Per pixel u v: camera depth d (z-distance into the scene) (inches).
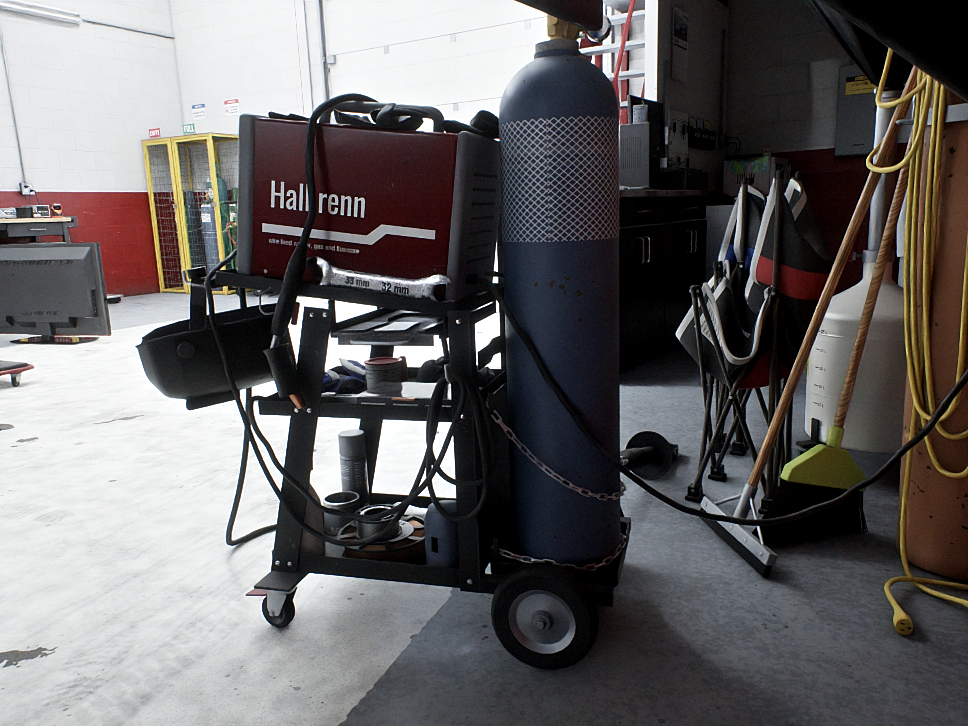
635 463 86.98
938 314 65.43
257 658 59.81
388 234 58.08
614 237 57.60
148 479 102.24
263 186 60.16
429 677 56.42
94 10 335.67
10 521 89.90
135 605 68.93
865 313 74.12
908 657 57.05
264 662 59.23
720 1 231.47
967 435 64.77
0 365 164.79
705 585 68.33
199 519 87.86
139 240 359.38
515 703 53.13
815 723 50.26
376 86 309.01
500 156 57.96
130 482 101.38
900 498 71.84
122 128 349.15
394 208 57.56
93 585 73.11
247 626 64.51
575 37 59.97
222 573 74.28
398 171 56.93
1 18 305.49
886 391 86.25
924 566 69.37
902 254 152.66
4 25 306.50
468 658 58.58
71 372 178.30
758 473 74.56
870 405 87.07
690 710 51.82
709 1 220.27
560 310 56.52
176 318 269.56
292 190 59.53
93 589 72.32
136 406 142.98
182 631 64.23
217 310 288.83
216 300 324.64
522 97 54.84
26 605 69.96
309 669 58.06
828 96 227.92
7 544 83.47
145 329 244.83
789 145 235.57
